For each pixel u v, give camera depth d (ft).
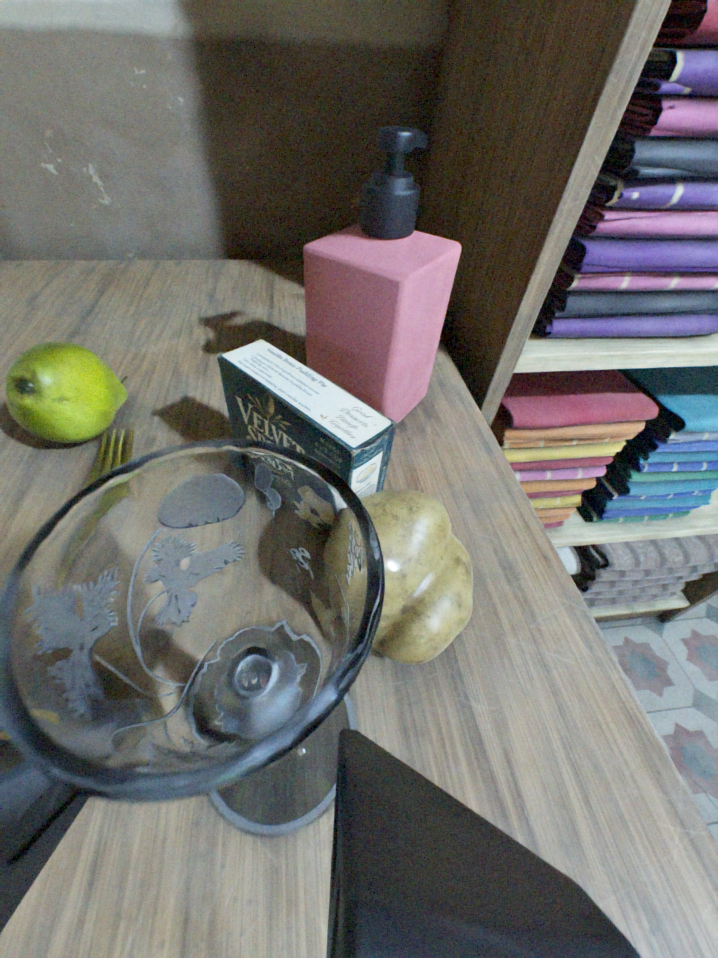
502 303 1.160
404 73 1.507
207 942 0.449
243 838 0.508
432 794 0.200
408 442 1.023
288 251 1.926
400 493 0.639
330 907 0.186
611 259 1.076
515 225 1.071
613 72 0.738
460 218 1.403
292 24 1.383
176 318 1.415
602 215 1.033
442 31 1.437
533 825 0.528
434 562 0.604
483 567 0.786
